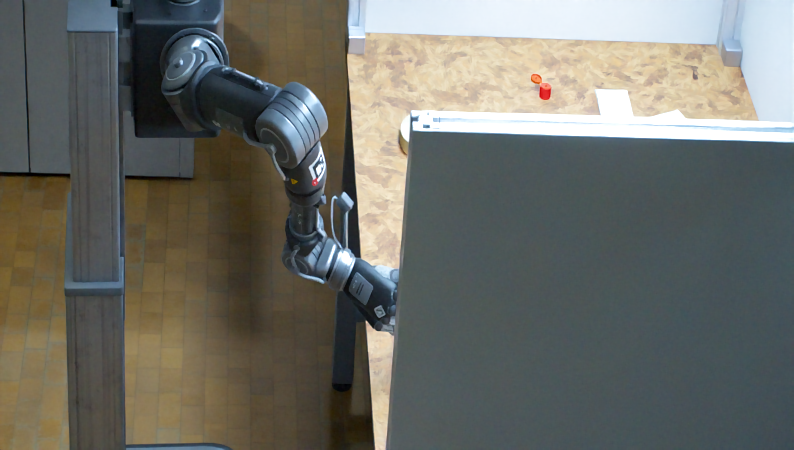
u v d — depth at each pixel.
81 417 3.613
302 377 4.659
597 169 2.779
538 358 2.940
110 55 3.261
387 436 3.036
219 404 4.566
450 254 2.834
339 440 4.507
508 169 2.768
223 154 5.310
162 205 5.119
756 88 4.112
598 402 2.990
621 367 2.959
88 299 3.483
